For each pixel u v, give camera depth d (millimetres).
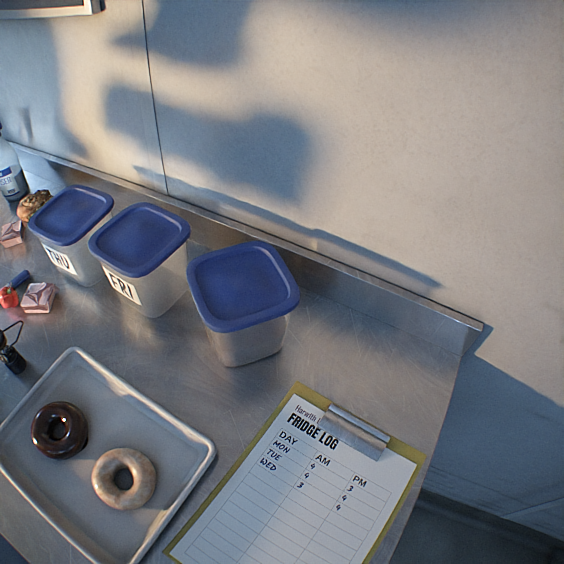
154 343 615
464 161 414
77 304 657
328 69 418
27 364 571
